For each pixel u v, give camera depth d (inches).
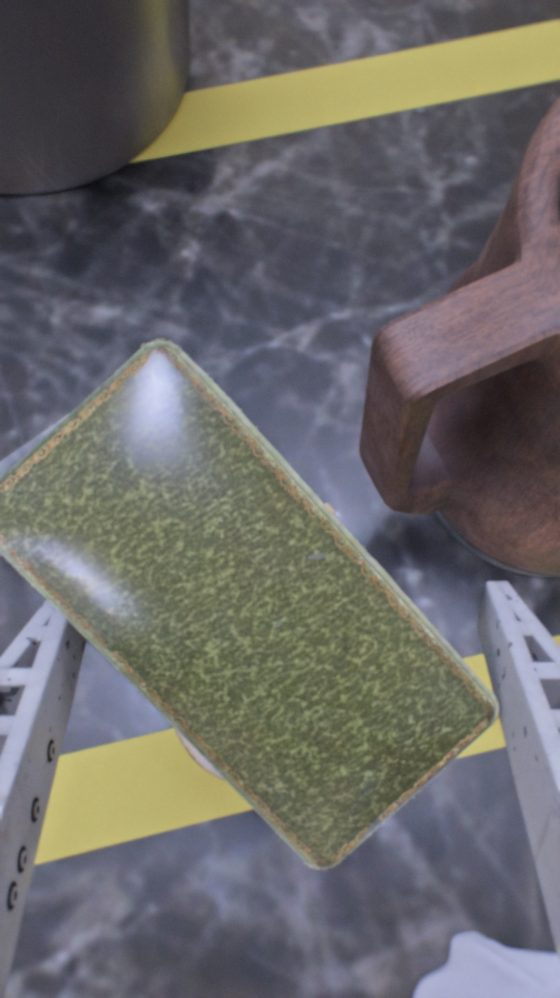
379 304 15.09
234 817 12.33
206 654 5.12
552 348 7.58
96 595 5.09
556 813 4.43
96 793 12.45
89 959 11.76
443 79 16.70
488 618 5.83
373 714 5.24
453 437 10.47
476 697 5.42
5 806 4.32
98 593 5.09
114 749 12.64
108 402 5.03
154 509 4.99
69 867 12.14
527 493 10.00
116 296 15.19
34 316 15.07
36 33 12.13
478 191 15.85
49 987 11.66
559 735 4.70
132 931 11.86
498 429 9.61
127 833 12.27
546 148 7.85
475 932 11.79
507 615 5.57
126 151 15.67
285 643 5.13
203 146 16.23
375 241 15.52
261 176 16.00
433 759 5.41
